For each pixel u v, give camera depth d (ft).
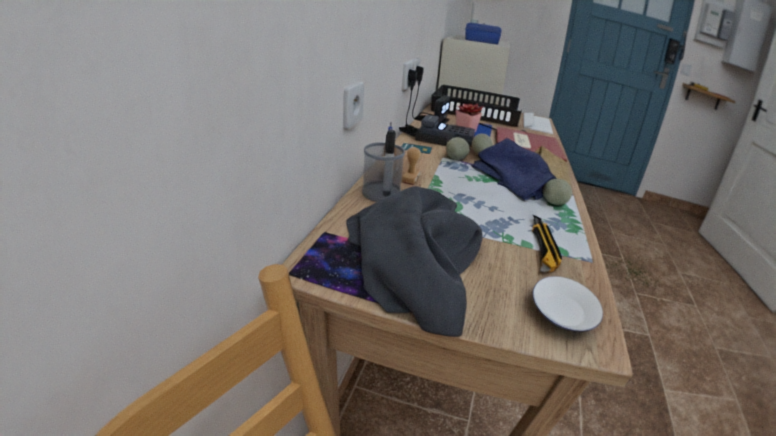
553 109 8.378
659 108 7.337
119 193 0.854
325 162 2.151
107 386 0.873
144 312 1.009
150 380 1.058
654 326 4.578
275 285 1.006
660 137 7.629
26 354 0.613
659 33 6.551
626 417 3.347
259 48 1.297
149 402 0.722
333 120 2.123
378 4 2.353
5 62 0.478
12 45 0.481
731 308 4.809
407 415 3.508
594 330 1.459
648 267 5.865
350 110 2.247
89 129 0.722
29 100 0.553
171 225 1.076
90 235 0.782
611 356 1.326
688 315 4.737
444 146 3.343
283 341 1.110
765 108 5.029
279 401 1.140
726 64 6.146
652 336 4.409
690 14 6.030
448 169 2.880
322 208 2.259
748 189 5.551
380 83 2.799
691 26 6.145
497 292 1.675
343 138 2.335
